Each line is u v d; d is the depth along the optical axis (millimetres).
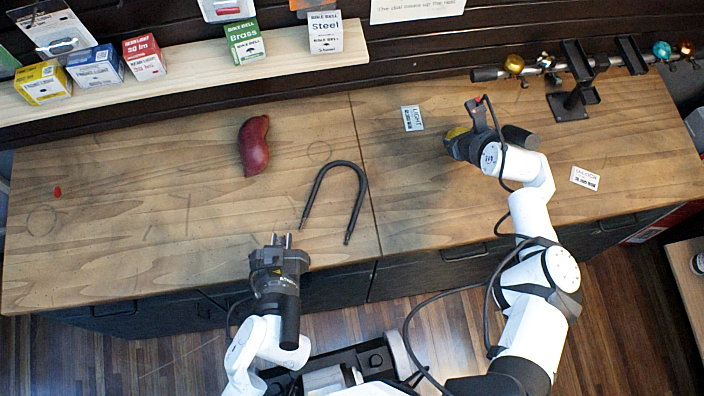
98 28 888
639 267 1971
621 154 1211
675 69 1042
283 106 1257
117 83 936
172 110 1195
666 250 1592
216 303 1395
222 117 1244
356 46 971
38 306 1053
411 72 1239
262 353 814
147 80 941
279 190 1167
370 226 1134
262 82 1160
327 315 1899
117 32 917
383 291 1644
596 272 1964
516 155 899
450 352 1846
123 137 1223
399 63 1185
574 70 1033
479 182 1178
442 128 1234
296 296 860
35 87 872
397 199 1160
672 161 1205
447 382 625
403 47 1128
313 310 1758
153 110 1177
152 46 868
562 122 1245
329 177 1181
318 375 1216
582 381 1797
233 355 815
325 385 1154
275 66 952
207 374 1809
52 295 1064
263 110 1252
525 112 1255
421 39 1111
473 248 1291
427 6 1005
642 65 1051
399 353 1654
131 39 876
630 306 1908
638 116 1257
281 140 1219
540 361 621
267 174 1183
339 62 958
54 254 1102
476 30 1110
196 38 976
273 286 888
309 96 1269
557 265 717
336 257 1106
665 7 1112
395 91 1276
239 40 897
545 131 1234
